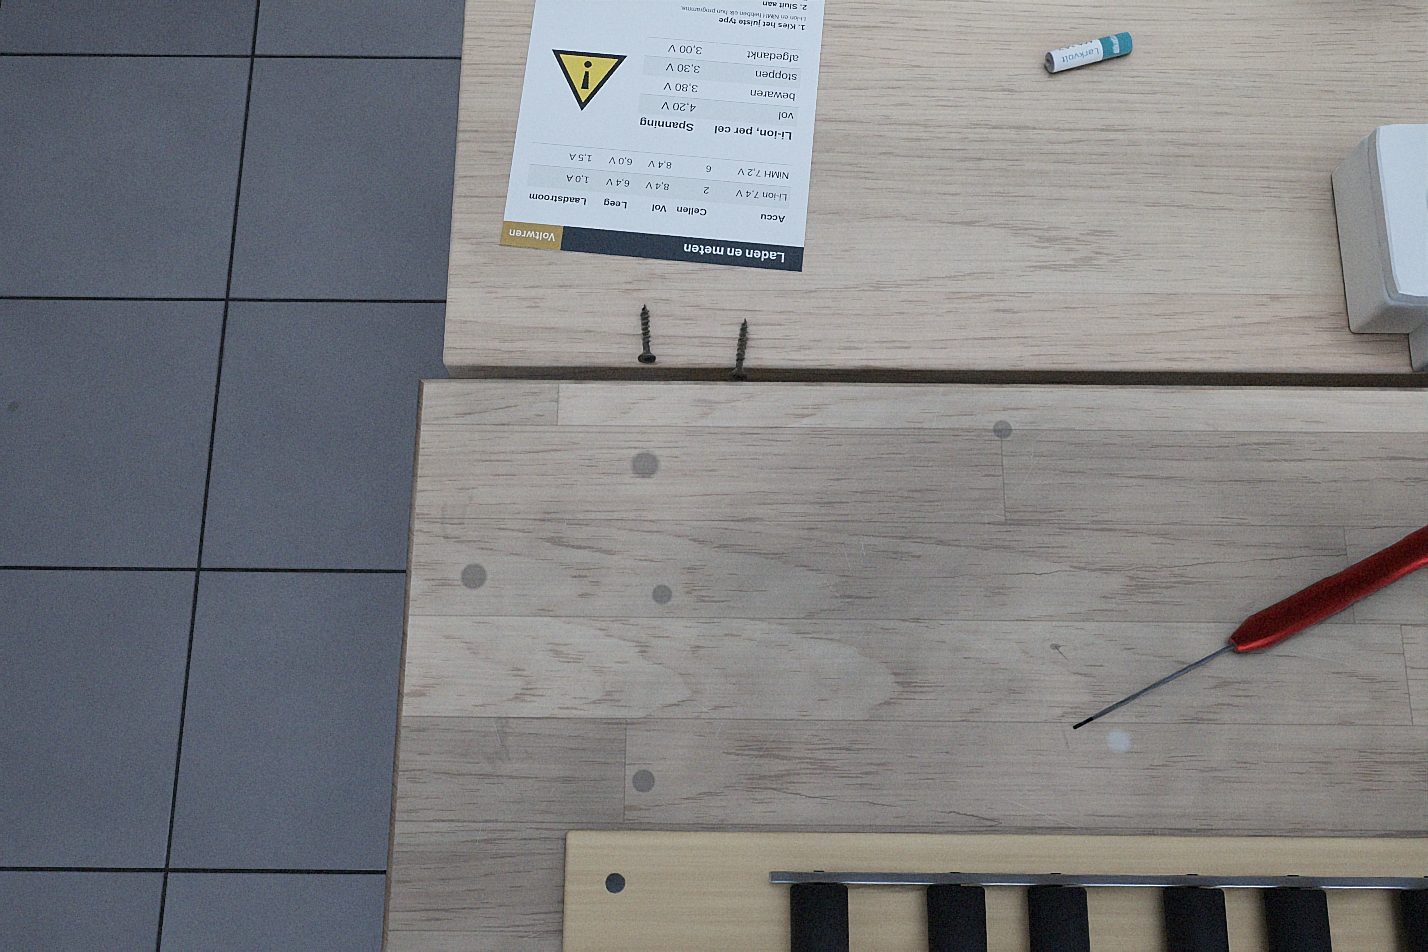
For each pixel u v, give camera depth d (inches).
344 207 61.86
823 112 27.91
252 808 55.07
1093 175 27.55
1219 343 26.63
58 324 60.41
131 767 55.48
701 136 27.75
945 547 23.57
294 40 64.05
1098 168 27.59
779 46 28.28
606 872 21.73
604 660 23.07
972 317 26.77
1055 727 22.78
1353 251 26.49
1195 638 23.17
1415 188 25.29
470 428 24.12
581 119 27.85
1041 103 27.97
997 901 21.62
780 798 22.49
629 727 22.78
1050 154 27.67
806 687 22.95
